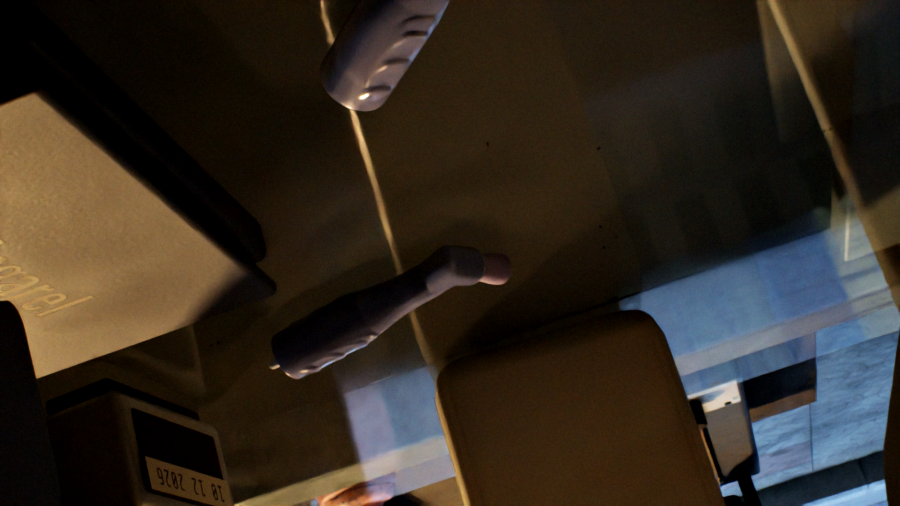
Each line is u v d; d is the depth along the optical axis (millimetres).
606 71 515
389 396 483
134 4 568
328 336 318
